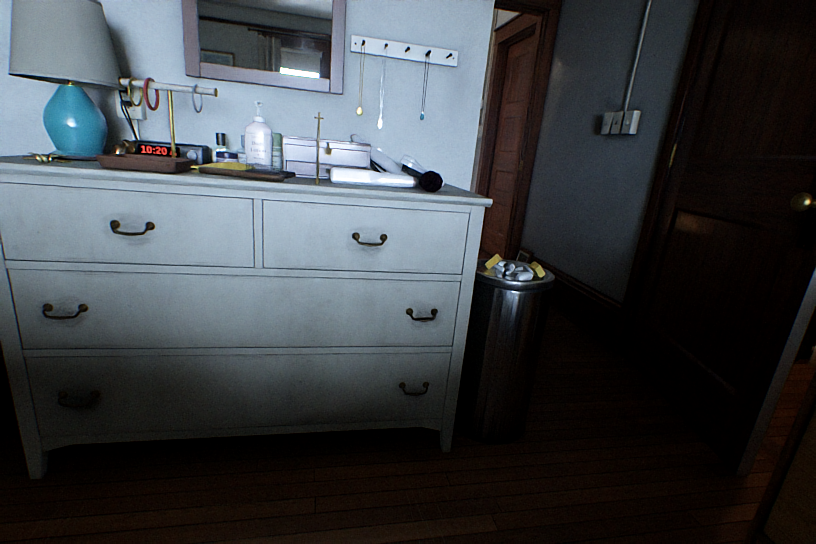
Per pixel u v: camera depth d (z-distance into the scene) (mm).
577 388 1927
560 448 1508
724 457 1498
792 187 1333
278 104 1449
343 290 1184
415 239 1181
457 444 1477
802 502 1040
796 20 1400
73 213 992
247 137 1268
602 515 1235
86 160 1136
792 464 1064
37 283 1023
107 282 1054
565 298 2821
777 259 1377
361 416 1322
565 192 2891
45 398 1110
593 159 2603
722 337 1587
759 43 1555
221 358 1173
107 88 1228
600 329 2464
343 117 1503
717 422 1550
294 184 1060
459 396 1520
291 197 1079
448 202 1156
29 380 1092
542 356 2211
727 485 1406
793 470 1061
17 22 992
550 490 1310
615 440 1583
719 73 1762
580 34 2773
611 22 2475
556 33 3061
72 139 1107
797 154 1342
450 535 1122
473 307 1415
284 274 1136
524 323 1366
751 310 1462
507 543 1115
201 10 1314
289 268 1137
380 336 1251
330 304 1189
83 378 1114
